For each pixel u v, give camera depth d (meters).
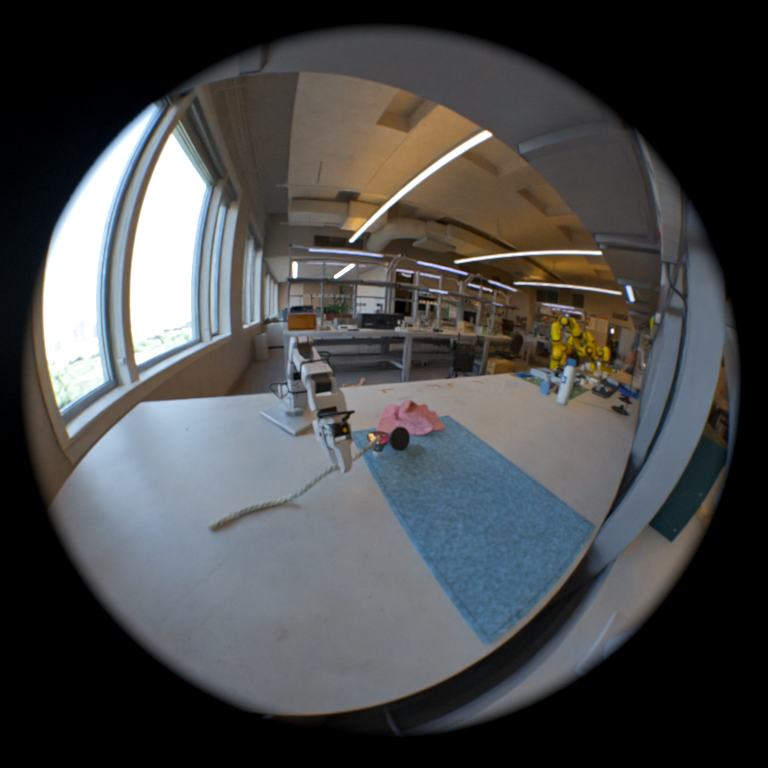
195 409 0.581
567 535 0.216
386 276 3.728
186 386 1.353
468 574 0.201
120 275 0.463
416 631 0.130
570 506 0.276
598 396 0.924
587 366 1.850
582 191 0.260
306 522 0.290
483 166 1.957
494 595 0.160
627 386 1.111
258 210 3.092
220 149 0.855
